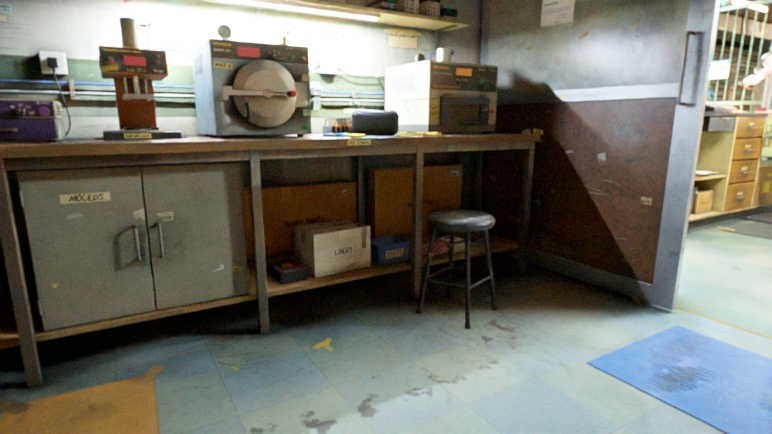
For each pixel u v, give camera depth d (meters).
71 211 1.499
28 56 1.815
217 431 1.282
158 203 1.628
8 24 1.767
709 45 1.829
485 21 2.857
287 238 2.394
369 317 2.027
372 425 1.308
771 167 4.200
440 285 2.423
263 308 1.853
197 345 1.773
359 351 1.728
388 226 2.706
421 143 2.068
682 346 1.768
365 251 2.191
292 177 2.465
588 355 1.700
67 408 1.382
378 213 2.654
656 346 1.760
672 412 1.367
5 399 1.428
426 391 1.472
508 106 2.783
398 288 2.379
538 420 1.330
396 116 2.081
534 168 2.664
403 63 2.686
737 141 3.775
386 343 1.790
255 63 1.796
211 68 1.743
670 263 2.051
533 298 2.246
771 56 4.038
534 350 1.736
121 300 1.623
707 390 1.472
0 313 1.677
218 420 1.329
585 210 2.405
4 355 1.697
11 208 1.392
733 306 2.151
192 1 2.072
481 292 2.325
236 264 1.811
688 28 1.887
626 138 2.173
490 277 2.062
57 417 1.340
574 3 2.331
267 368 1.609
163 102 2.086
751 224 3.846
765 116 3.938
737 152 3.810
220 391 1.472
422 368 1.609
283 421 1.325
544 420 1.330
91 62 1.922
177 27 2.060
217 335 1.856
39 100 1.453
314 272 2.051
